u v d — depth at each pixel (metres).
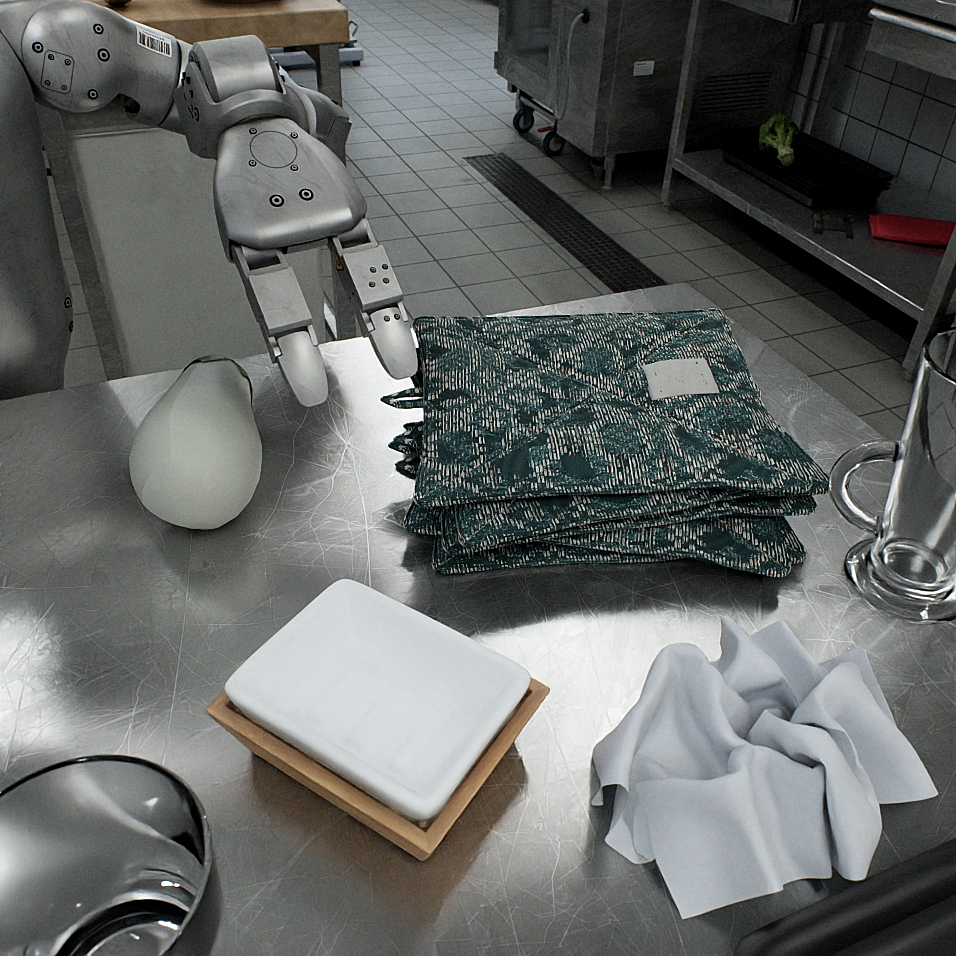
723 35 3.156
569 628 0.484
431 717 0.406
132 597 0.493
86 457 0.591
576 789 0.407
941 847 0.368
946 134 2.879
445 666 0.415
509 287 2.738
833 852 0.377
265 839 0.384
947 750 0.429
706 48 3.162
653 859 0.380
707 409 0.540
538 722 0.436
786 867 0.377
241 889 0.366
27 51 0.577
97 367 2.314
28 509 0.548
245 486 0.513
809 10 2.470
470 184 3.413
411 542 0.535
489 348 0.599
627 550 0.512
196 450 0.492
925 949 0.352
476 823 0.393
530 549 0.524
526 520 0.491
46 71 0.584
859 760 0.396
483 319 0.633
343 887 0.368
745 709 0.425
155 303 1.907
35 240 0.616
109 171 1.708
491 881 0.372
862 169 2.917
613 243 3.028
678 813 0.371
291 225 0.504
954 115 2.837
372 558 0.523
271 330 0.491
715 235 3.098
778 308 2.681
